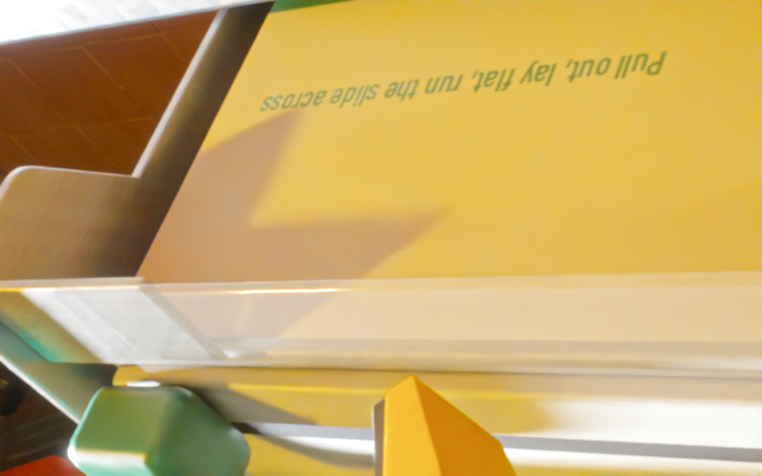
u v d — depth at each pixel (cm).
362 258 33.0
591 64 33.0
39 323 34.5
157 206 39.1
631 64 32.3
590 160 31.2
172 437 33.0
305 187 35.5
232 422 36.7
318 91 37.5
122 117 235.6
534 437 31.7
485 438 13.7
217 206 36.8
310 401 32.7
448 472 12.4
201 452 33.6
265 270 34.4
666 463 30.7
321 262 33.6
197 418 33.5
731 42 31.2
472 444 13.3
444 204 32.7
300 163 36.1
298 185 35.7
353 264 33.0
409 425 13.0
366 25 38.1
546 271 30.0
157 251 37.0
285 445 36.9
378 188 34.1
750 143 29.3
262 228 35.4
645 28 32.8
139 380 35.4
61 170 36.8
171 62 218.6
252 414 34.4
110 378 37.7
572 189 31.0
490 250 31.2
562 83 33.1
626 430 28.8
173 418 33.2
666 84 31.4
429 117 34.7
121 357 34.5
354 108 36.4
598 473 32.2
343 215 34.2
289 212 35.3
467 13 36.3
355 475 36.9
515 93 33.7
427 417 12.9
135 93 228.7
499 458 13.6
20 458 229.5
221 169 37.6
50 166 256.6
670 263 28.5
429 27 36.7
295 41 39.3
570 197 30.9
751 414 26.7
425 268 31.8
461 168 33.1
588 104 32.3
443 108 34.6
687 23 32.2
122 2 42.0
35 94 239.0
